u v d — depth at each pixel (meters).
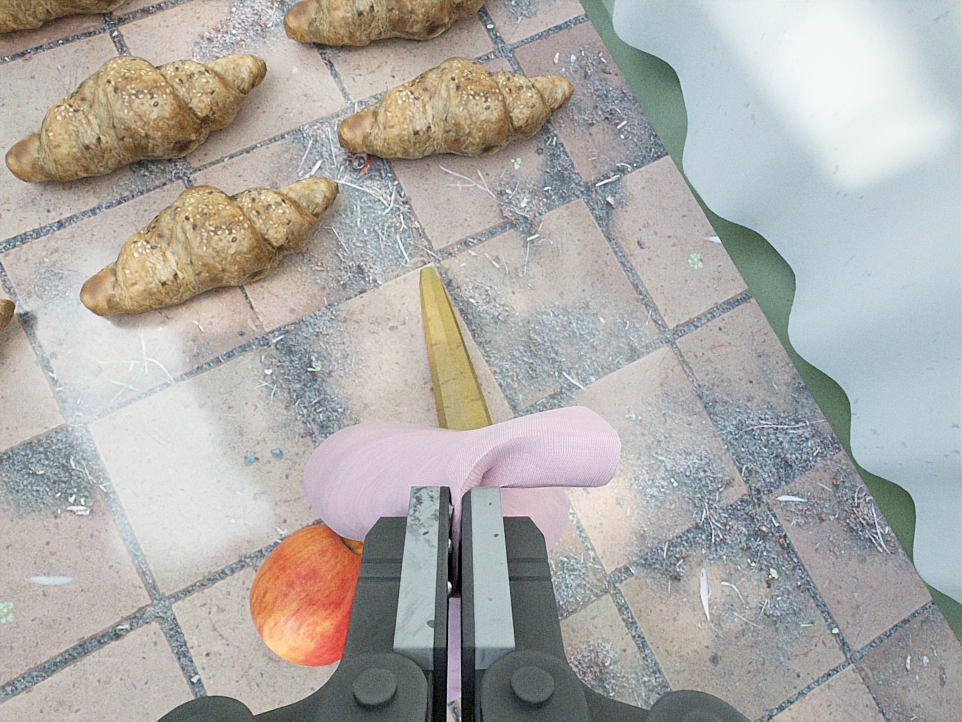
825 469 0.461
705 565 0.437
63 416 0.401
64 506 0.392
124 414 0.406
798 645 0.435
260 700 0.387
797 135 0.388
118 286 0.390
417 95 0.429
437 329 0.420
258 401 0.418
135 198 0.431
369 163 0.458
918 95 0.330
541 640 0.090
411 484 0.130
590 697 0.083
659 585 0.430
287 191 0.419
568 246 0.466
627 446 0.445
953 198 0.348
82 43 0.446
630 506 0.437
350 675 0.079
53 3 0.425
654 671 0.420
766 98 0.390
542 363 0.448
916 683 0.441
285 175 0.448
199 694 0.383
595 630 0.419
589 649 0.417
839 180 0.404
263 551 0.402
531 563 0.104
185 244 0.386
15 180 0.423
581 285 0.462
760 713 0.424
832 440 0.466
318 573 0.336
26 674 0.373
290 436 0.417
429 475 0.124
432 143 0.438
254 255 0.400
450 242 0.455
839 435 0.566
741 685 0.425
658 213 0.481
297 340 0.428
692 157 0.476
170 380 0.413
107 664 0.379
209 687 0.384
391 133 0.429
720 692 0.423
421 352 0.438
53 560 0.386
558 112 0.485
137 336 0.415
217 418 0.413
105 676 0.378
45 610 0.380
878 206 0.394
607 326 0.459
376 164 0.458
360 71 0.470
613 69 0.498
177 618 0.389
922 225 0.368
